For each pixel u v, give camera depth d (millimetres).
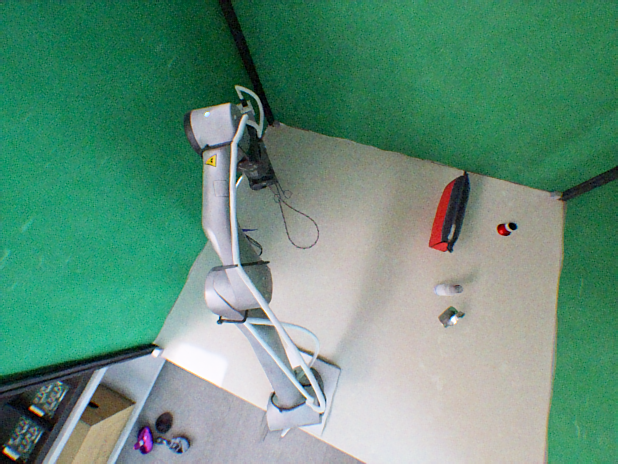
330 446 1244
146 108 441
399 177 752
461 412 544
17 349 367
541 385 547
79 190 379
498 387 553
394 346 599
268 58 618
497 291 619
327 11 466
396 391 568
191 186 606
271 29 546
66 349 437
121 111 402
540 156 597
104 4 338
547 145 559
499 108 521
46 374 401
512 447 516
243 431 1300
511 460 509
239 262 257
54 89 317
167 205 548
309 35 522
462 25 409
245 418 1318
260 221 745
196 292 689
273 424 445
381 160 777
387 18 441
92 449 1098
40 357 401
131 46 386
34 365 397
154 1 395
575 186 634
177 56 462
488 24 396
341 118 730
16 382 363
